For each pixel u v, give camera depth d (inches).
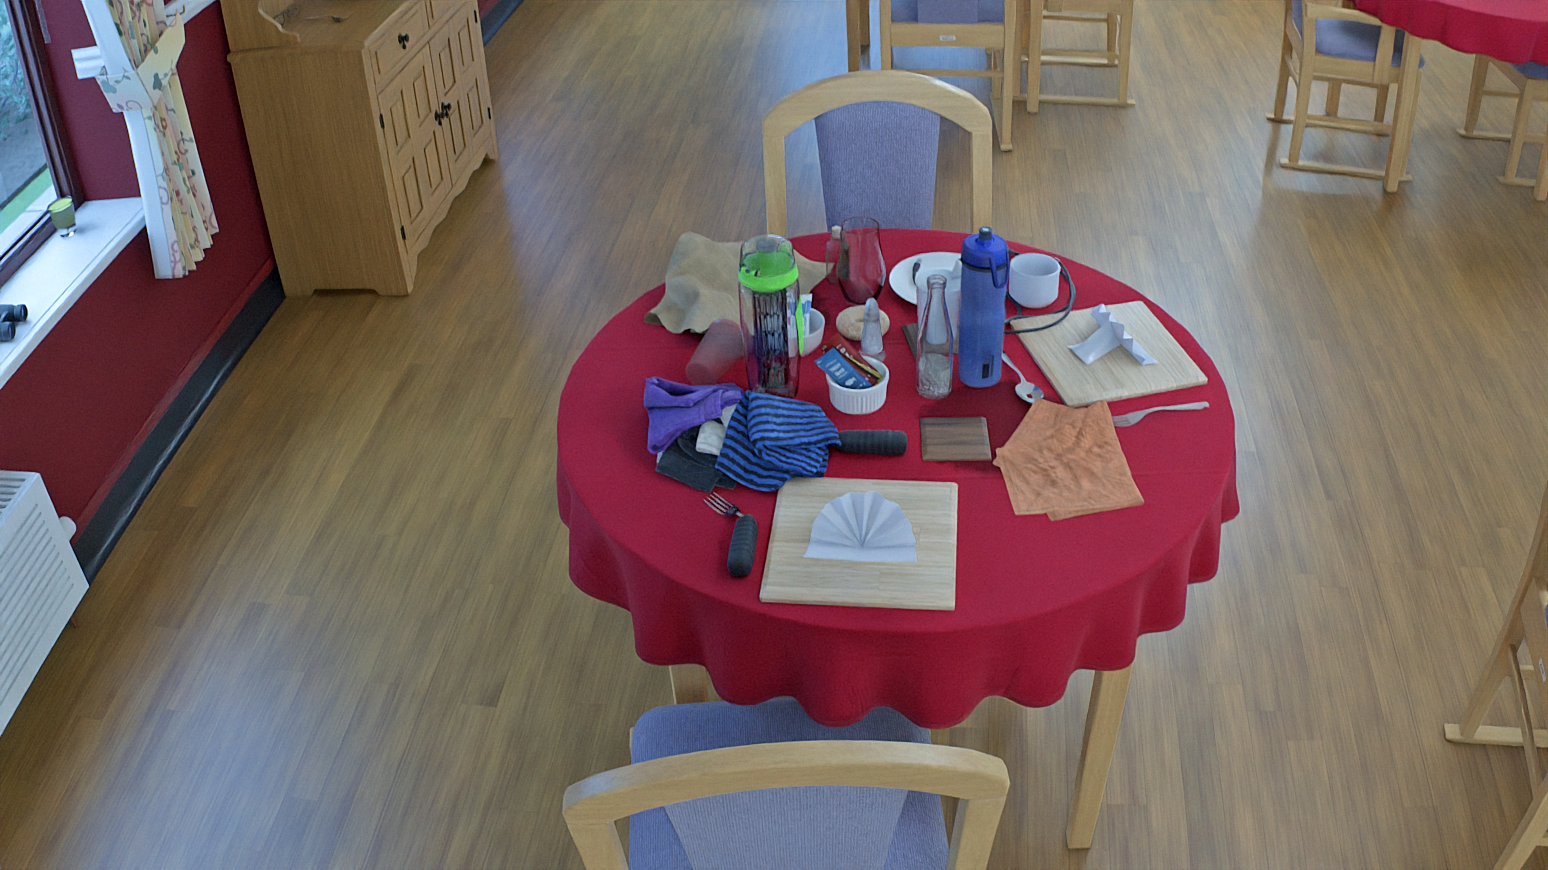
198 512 123.88
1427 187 167.75
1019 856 89.66
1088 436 77.03
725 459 75.12
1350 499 117.28
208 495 125.94
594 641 108.50
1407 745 93.88
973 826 54.73
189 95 130.85
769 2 229.84
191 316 135.94
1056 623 67.44
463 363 141.89
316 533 120.68
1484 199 165.15
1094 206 163.58
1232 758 94.89
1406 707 96.93
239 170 144.00
